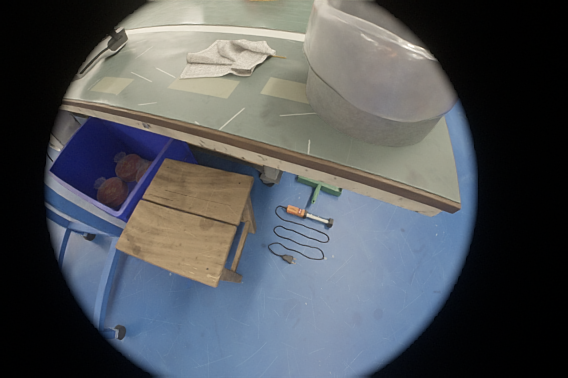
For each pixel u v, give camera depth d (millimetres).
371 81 174
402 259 847
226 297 811
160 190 531
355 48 156
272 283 833
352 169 219
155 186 539
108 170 1072
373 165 218
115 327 692
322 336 720
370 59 159
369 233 919
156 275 861
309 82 260
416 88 158
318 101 248
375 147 231
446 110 176
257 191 1058
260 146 242
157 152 1019
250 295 812
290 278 840
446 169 212
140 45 423
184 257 440
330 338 714
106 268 683
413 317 717
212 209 497
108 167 1067
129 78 341
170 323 760
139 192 653
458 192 196
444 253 839
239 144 255
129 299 807
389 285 797
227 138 254
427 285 777
